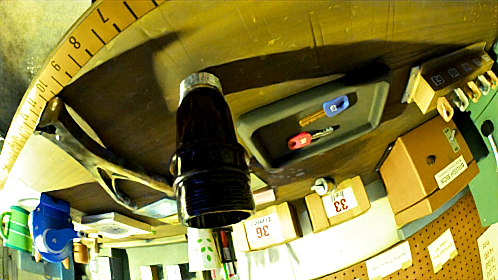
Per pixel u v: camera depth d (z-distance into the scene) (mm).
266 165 218
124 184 226
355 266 407
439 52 128
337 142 215
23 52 591
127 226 313
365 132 208
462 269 219
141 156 186
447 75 130
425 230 356
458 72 124
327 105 166
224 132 97
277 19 103
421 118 249
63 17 595
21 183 173
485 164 197
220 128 98
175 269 491
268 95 154
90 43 83
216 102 107
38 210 183
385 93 154
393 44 122
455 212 321
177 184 86
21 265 472
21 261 488
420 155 243
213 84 121
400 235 386
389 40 119
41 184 188
